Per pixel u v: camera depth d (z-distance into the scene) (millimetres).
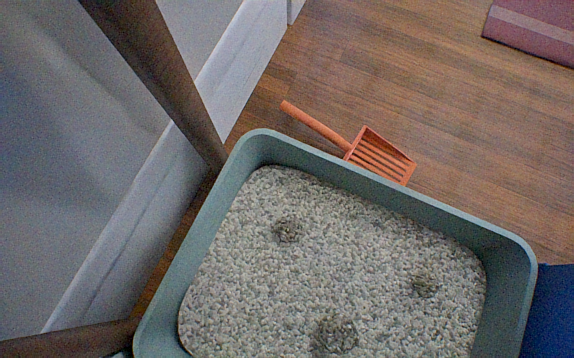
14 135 247
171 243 552
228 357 460
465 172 588
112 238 407
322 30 671
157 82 285
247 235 509
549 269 437
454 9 687
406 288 487
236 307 479
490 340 440
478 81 640
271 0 546
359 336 455
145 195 429
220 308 479
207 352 463
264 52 608
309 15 681
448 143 604
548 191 579
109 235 401
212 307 480
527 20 671
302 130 610
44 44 240
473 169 590
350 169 463
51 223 316
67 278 372
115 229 407
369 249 505
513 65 650
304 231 509
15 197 269
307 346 466
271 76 641
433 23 677
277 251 503
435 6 689
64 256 352
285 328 471
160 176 440
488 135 608
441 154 598
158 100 330
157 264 542
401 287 488
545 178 586
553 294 410
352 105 624
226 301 482
